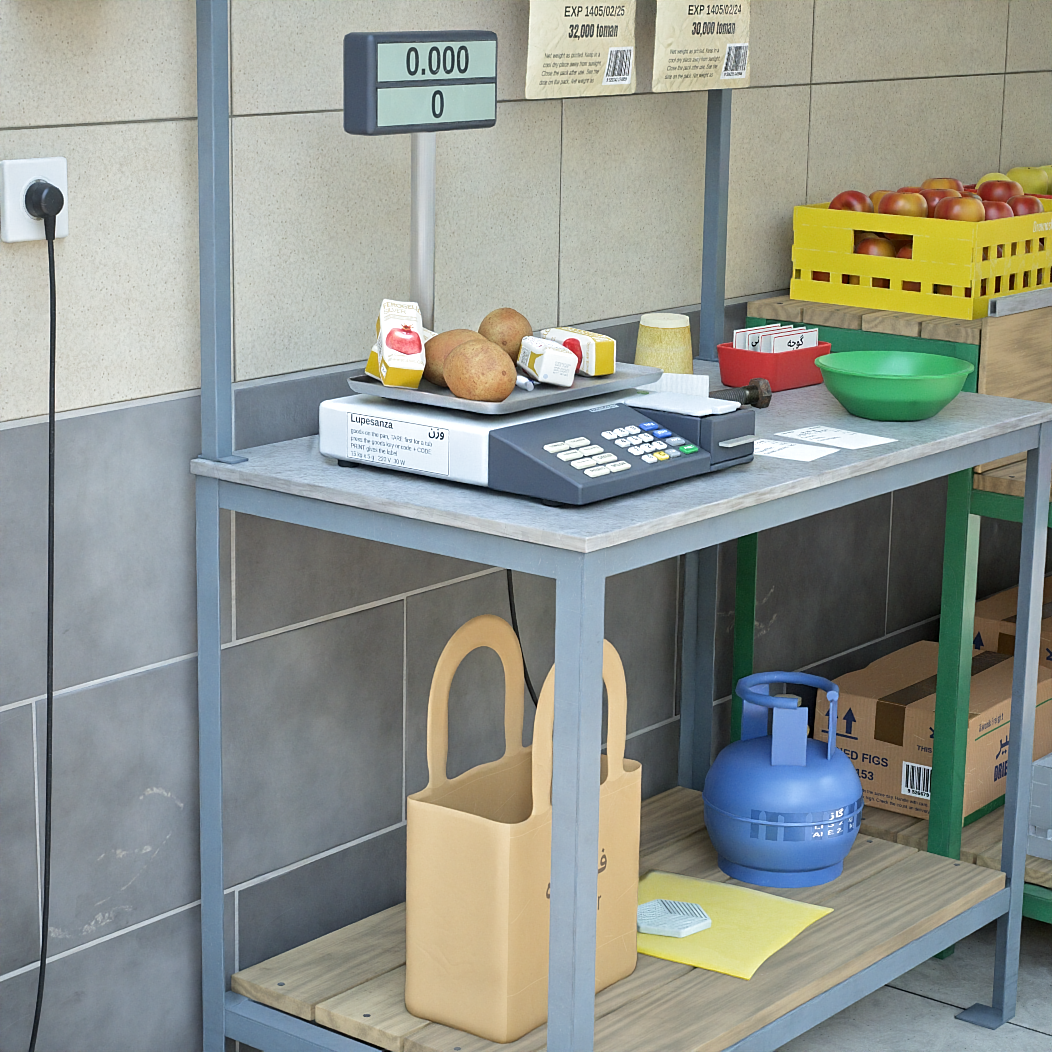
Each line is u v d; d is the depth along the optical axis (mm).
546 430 2643
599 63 3109
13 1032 2748
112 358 2706
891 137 3915
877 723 3719
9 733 2675
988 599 4196
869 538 4057
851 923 3145
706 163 3459
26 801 2709
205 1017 2935
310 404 2966
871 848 3411
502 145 3169
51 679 2661
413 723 3210
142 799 2847
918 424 3065
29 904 2736
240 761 2965
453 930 2792
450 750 3279
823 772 3240
